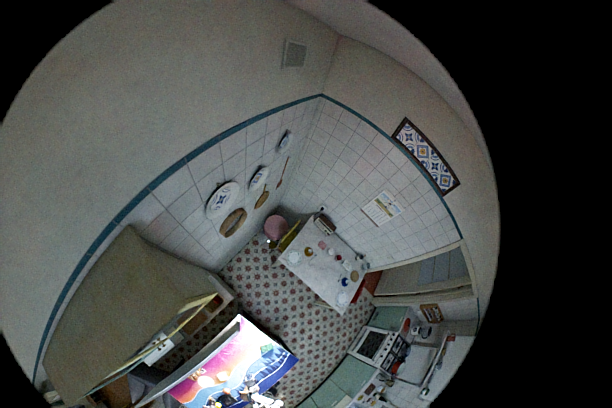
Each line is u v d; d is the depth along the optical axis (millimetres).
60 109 78
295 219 2286
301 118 811
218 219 970
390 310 1475
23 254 104
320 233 1731
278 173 1264
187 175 497
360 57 306
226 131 471
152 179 389
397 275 1695
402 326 1028
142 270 355
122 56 95
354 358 1391
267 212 2065
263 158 849
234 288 2219
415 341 811
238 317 1226
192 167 488
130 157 285
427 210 576
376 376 795
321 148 1112
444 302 520
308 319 1994
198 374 1051
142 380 1034
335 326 1904
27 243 114
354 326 1858
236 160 661
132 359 446
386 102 422
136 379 1026
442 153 276
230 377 1092
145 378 1089
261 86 399
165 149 353
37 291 153
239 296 2173
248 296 2171
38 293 157
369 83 412
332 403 898
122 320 298
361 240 1446
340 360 1629
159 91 215
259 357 1187
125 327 290
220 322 2020
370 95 473
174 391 969
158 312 315
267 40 227
